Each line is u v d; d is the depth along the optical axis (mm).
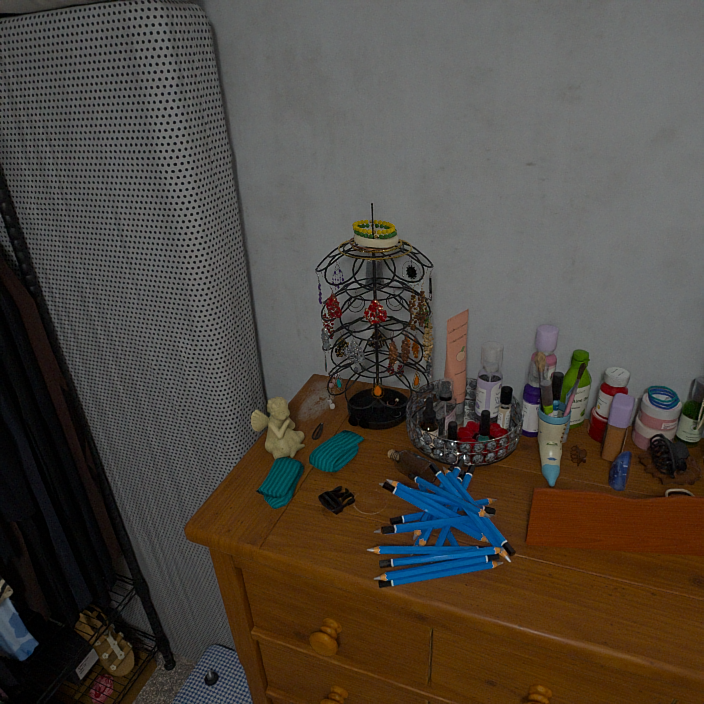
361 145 963
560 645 653
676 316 901
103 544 1422
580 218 886
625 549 755
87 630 1570
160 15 806
